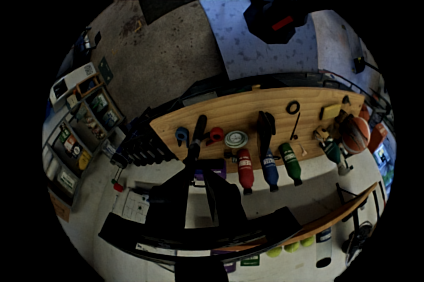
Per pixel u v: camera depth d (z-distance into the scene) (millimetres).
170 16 393
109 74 698
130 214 568
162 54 731
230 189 71
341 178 339
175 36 597
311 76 368
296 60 258
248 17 161
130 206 628
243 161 423
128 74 811
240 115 345
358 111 193
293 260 193
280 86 361
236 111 334
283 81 348
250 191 347
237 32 221
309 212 339
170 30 531
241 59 304
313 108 281
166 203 58
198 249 52
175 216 61
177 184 84
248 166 404
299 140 416
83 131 652
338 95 201
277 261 227
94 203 626
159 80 964
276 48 244
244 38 237
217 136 411
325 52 437
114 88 897
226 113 342
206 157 540
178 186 81
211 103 315
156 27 459
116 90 932
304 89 239
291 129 372
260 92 277
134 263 236
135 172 959
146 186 775
